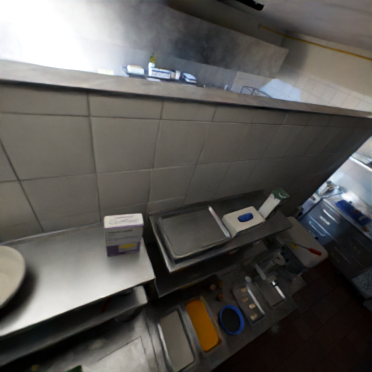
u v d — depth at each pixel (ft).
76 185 2.081
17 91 1.328
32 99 1.395
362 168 9.848
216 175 3.106
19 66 1.440
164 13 6.467
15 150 1.582
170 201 3.062
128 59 9.688
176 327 4.043
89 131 1.734
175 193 2.968
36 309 1.882
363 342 7.655
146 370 3.415
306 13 5.826
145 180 2.486
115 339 3.727
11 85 1.294
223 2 9.428
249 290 5.080
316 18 6.042
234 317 4.532
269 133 2.925
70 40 8.291
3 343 2.319
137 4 6.024
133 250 2.502
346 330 7.839
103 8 5.764
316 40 10.907
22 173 1.739
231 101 2.216
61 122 1.584
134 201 2.684
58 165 1.833
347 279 9.124
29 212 2.065
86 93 1.516
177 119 2.044
